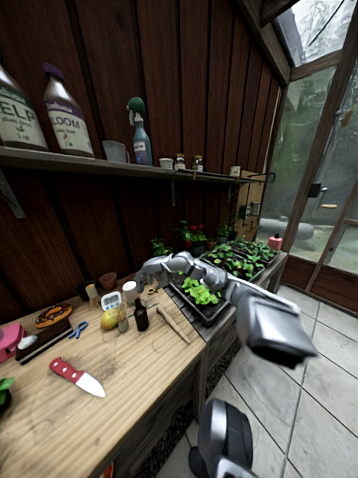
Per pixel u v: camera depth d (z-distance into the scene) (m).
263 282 0.731
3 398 0.264
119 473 0.440
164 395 0.332
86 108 0.471
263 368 0.910
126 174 0.558
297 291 1.618
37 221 0.474
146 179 0.685
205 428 0.331
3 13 0.331
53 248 0.524
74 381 0.319
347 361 0.942
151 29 0.524
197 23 0.627
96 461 0.227
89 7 0.413
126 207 0.660
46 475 0.216
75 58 0.424
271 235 6.446
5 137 0.307
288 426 0.683
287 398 0.776
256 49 0.919
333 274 1.341
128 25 0.480
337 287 1.341
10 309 0.495
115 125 0.539
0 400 0.261
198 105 0.755
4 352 0.361
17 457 0.232
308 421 0.696
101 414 0.276
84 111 0.470
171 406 0.578
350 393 0.792
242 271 0.675
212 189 1.049
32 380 0.328
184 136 0.754
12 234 0.445
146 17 0.505
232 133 1.010
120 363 0.359
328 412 0.725
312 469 0.575
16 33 0.349
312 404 0.752
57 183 0.479
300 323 0.165
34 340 0.375
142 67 0.545
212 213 1.141
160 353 0.381
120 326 0.427
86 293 0.551
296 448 0.623
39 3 0.358
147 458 0.606
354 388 0.812
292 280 1.667
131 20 0.481
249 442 0.292
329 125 0.700
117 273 0.731
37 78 0.389
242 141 1.119
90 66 0.450
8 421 0.269
